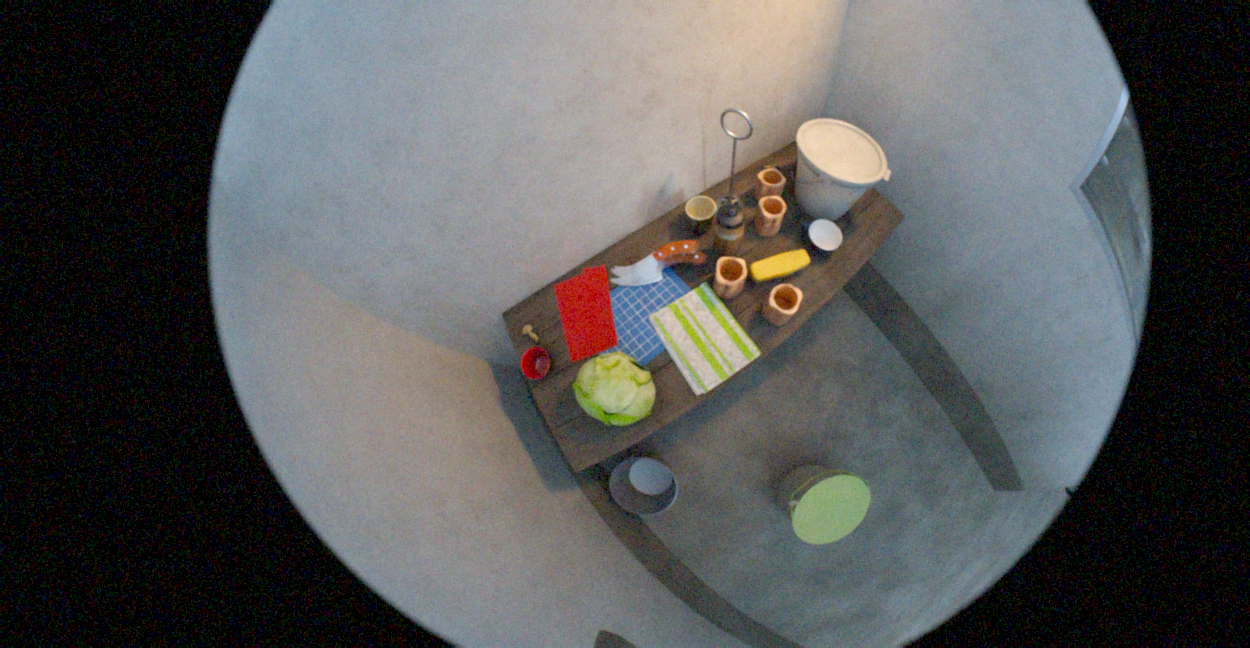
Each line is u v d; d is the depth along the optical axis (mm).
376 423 268
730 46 576
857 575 535
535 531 432
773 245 825
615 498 859
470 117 375
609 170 662
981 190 569
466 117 370
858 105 863
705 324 707
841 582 533
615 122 573
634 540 738
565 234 723
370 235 350
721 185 961
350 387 253
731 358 656
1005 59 292
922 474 835
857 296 1434
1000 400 604
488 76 348
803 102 911
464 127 380
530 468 667
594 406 508
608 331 713
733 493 1010
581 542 524
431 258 493
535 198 586
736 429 1196
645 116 606
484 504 379
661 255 753
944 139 624
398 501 175
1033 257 428
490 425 659
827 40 722
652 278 761
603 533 650
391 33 186
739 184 958
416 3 183
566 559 405
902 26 526
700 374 642
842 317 1441
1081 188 194
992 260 602
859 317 1426
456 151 397
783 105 860
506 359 976
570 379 661
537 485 623
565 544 466
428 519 203
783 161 1004
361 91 204
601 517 737
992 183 519
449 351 706
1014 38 226
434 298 563
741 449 1137
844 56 783
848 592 458
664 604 411
